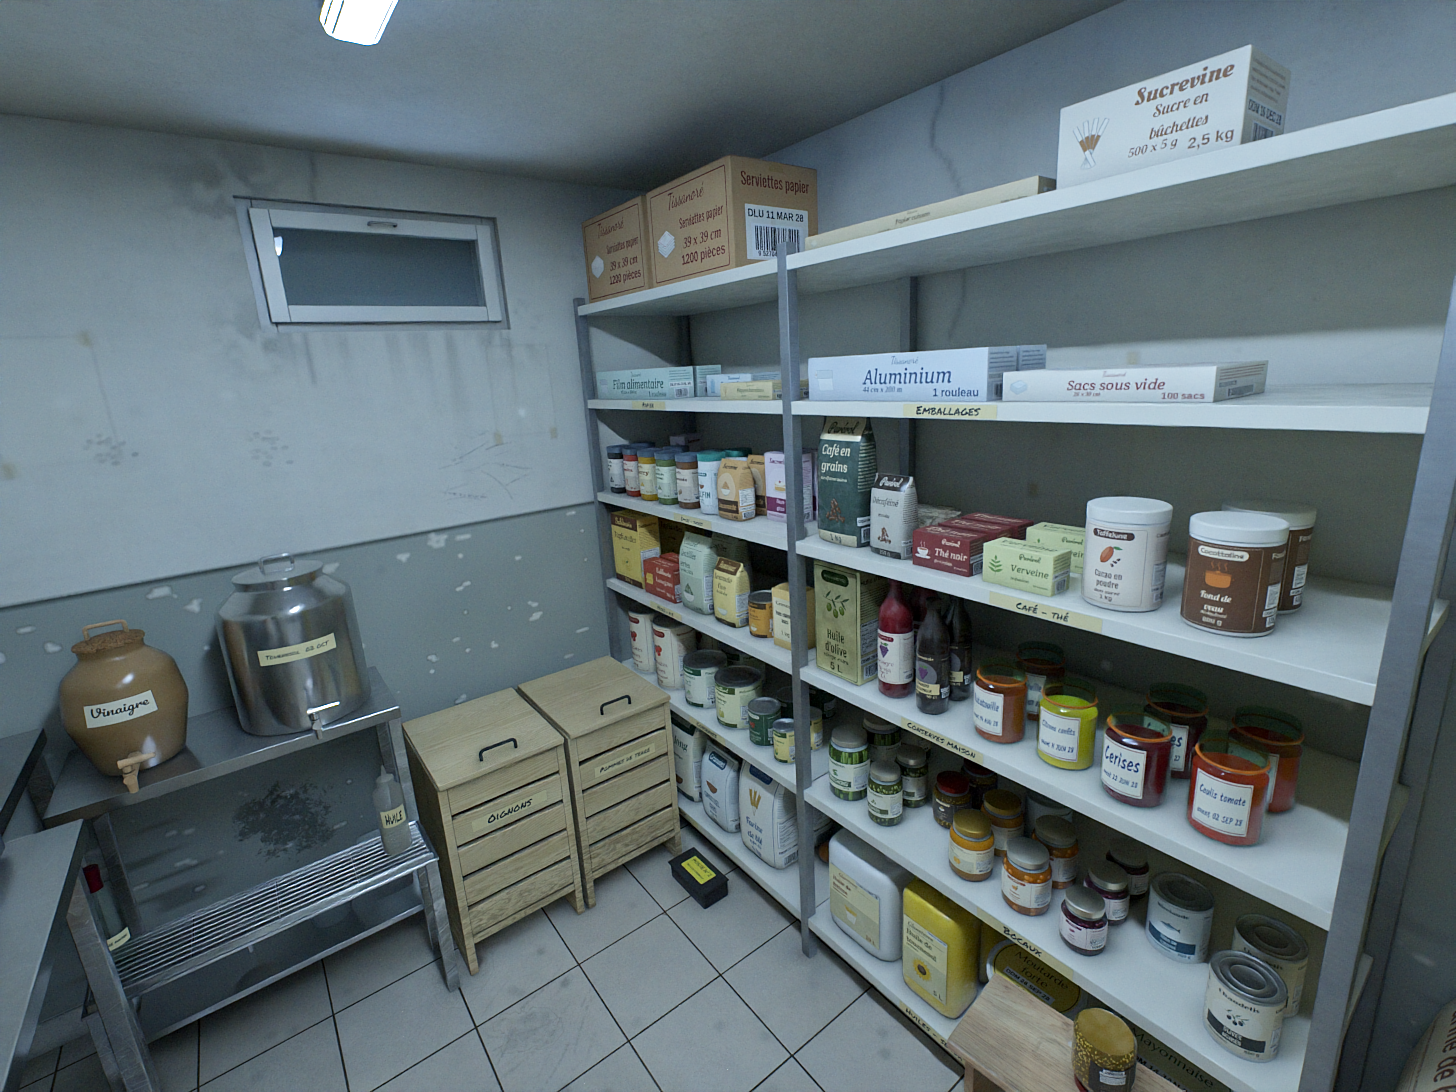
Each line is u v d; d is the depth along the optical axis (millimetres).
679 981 1896
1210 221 1188
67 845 1229
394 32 1250
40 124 1533
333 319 1931
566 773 2037
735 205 1655
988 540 1350
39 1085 1709
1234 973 1095
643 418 2606
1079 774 1232
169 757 1648
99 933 1320
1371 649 918
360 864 1772
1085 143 998
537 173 2163
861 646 1587
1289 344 1191
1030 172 1488
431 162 1995
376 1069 1700
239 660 1687
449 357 2142
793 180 1751
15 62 1279
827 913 1925
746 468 1855
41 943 1008
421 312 2067
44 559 1649
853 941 1828
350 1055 1739
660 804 2280
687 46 1370
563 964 1972
